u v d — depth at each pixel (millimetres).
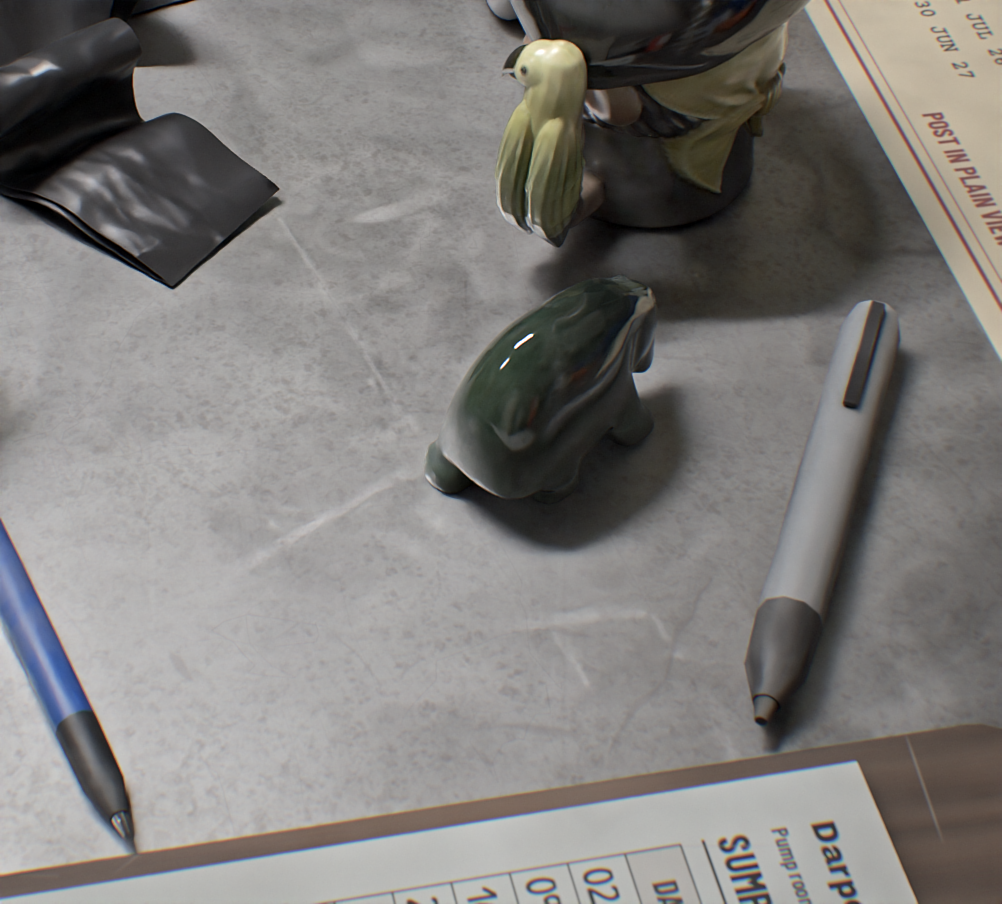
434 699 541
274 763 527
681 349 626
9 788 520
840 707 543
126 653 548
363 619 557
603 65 603
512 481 567
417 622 557
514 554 573
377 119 690
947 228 663
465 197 667
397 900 497
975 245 658
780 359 624
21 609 544
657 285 643
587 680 546
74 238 649
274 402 607
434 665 548
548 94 599
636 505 586
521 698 542
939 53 721
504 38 720
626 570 571
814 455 582
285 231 654
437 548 574
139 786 521
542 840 508
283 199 664
